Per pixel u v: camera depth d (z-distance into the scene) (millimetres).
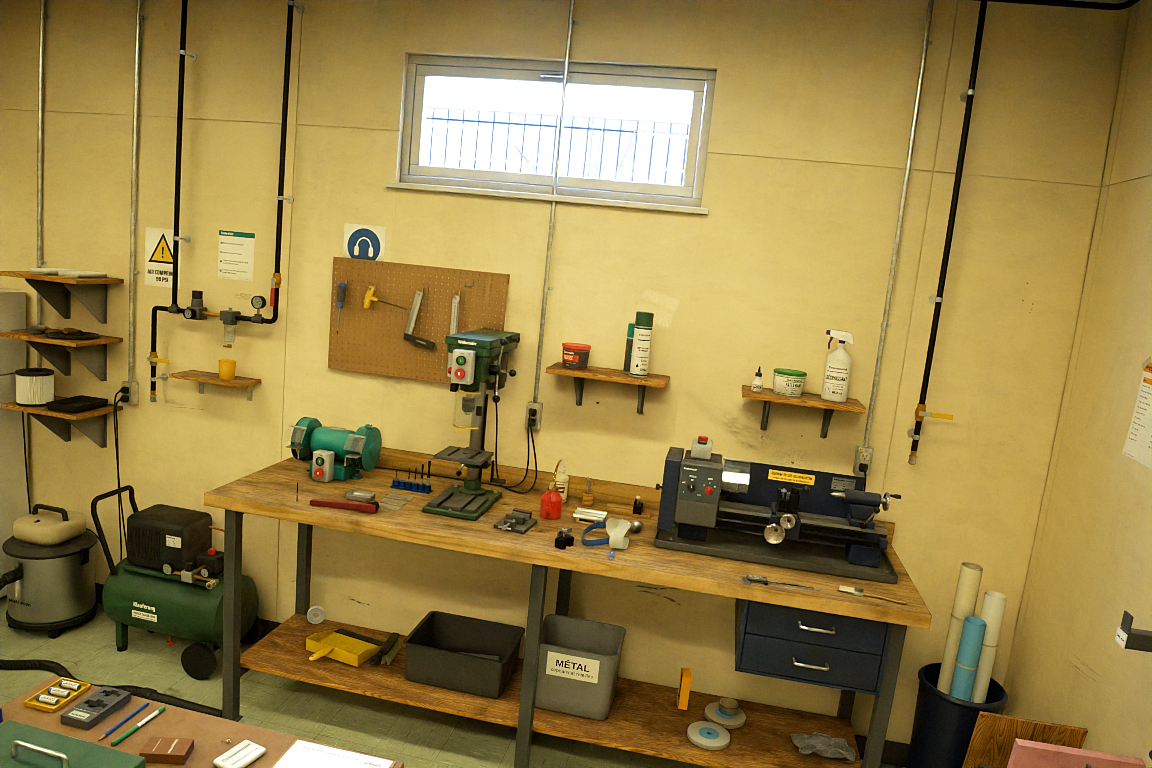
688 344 2975
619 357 3033
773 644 2424
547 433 3131
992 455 2817
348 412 3287
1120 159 2505
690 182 2925
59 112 3371
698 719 2853
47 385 3353
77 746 1269
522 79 2992
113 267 3414
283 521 3420
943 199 2732
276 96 3158
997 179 2689
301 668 2922
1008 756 2257
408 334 3115
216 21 3164
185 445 3465
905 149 2734
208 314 3265
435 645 3160
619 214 2958
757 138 2826
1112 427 2359
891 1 2676
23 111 3400
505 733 3021
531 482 3142
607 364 3046
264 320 3216
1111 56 2565
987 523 2852
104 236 3402
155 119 3278
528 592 3241
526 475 3104
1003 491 2826
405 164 3123
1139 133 2394
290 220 3219
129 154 3324
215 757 1568
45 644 3267
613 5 2858
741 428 2980
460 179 3090
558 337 3069
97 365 3446
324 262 3215
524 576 3234
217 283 3324
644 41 2854
